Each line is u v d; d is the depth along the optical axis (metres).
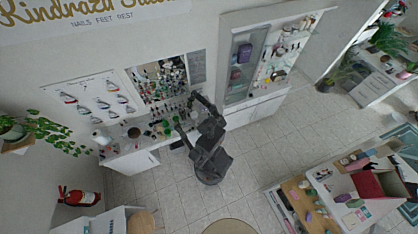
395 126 3.107
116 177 2.483
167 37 1.369
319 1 1.572
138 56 1.403
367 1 2.317
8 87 1.192
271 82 2.464
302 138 2.919
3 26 0.922
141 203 2.305
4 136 1.157
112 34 1.184
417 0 3.774
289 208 1.884
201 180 2.261
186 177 2.510
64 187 1.539
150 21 1.216
